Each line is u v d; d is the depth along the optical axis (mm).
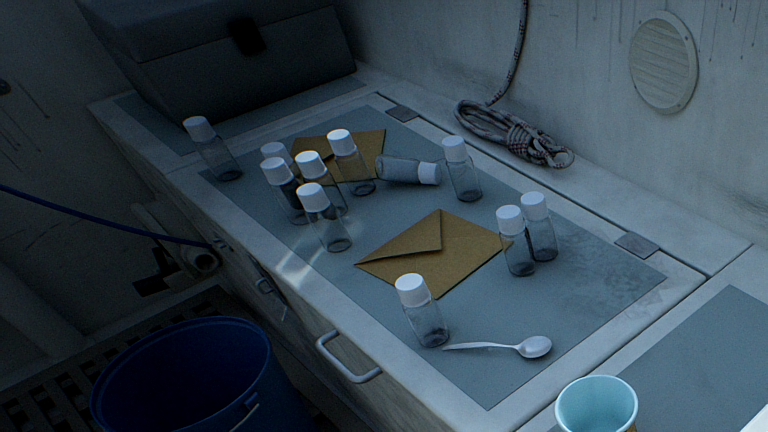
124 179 1230
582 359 737
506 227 769
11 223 1138
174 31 977
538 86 1006
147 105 1123
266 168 830
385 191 955
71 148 1148
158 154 1021
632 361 736
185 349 989
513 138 998
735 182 851
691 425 675
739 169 837
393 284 815
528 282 823
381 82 1188
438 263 838
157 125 1078
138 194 1259
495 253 856
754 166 819
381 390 860
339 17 1213
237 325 980
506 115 1011
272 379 933
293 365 1219
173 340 972
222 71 1049
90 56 1105
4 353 1227
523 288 815
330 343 909
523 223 782
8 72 1040
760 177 822
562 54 940
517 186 967
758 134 793
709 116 827
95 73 1121
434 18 1065
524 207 784
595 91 933
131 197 1253
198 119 911
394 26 1134
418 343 751
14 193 813
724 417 682
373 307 791
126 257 1299
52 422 1136
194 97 1038
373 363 754
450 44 1075
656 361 734
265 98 1118
